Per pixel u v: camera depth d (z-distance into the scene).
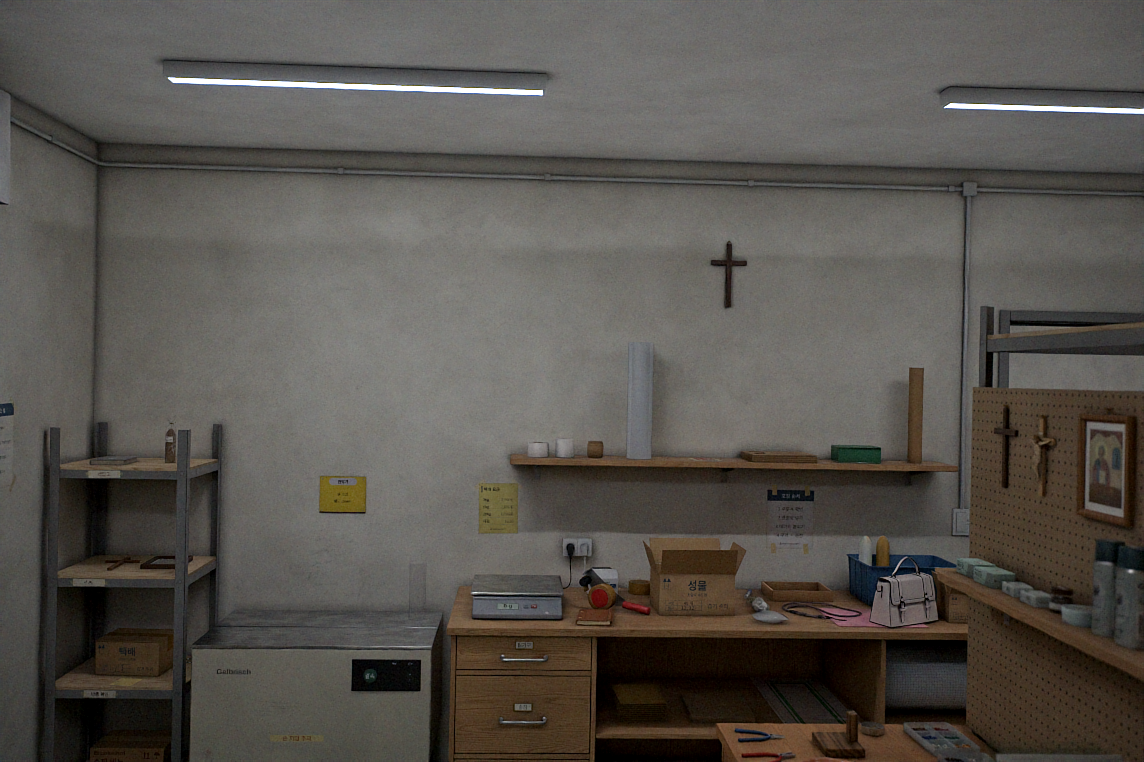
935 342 4.545
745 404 4.508
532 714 3.733
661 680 4.419
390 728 3.848
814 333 4.520
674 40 2.890
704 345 4.498
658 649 4.470
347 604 4.434
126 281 4.385
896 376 4.538
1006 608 2.269
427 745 3.855
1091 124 3.731
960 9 2.612
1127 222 4.581
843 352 4.526
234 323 4.406
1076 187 4.570
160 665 4.083
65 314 4.092
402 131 4.041
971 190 4.521
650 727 3.823
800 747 2.568
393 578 4.442
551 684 3.735
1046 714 2.340
